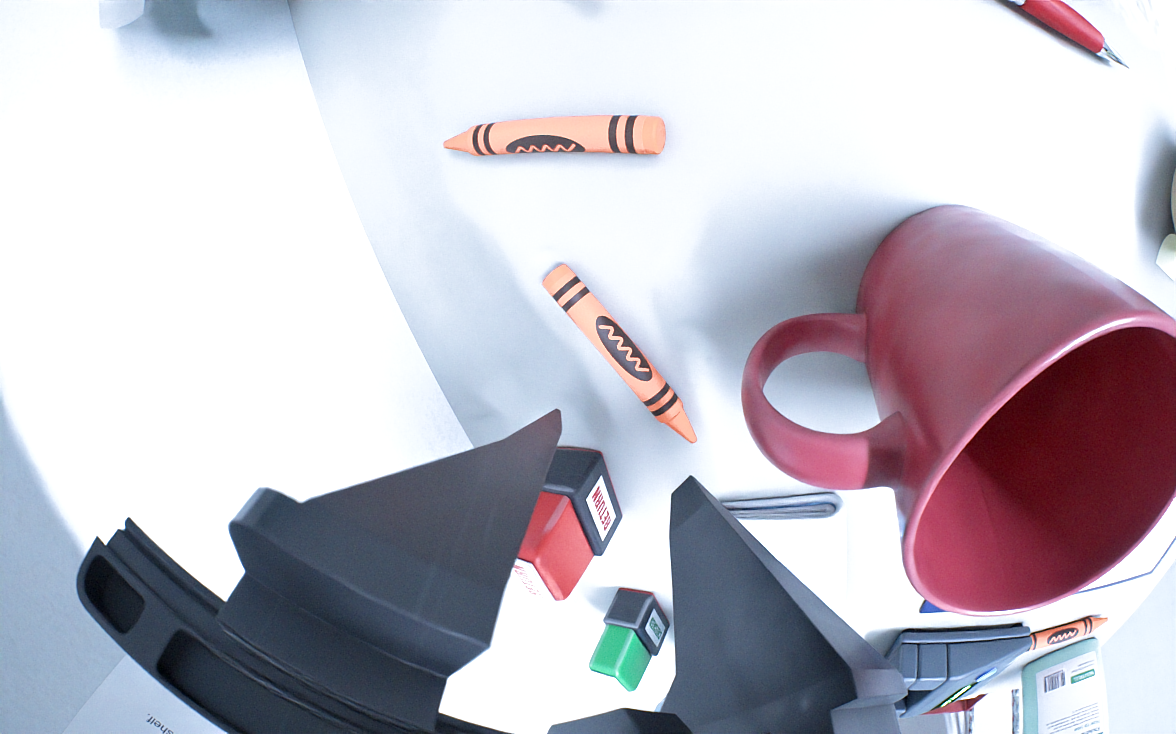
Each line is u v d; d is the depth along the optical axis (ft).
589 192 0.483
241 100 0.440
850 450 0.217
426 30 0.422
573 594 1.174
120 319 0.312
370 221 0.694
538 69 0.410
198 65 0.336
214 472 0.444
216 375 0.462
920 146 0.270
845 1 0.219
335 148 0.630
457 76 0.455
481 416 0.853
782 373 0.494
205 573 0.393
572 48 0.378
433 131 0.524
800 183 0.363
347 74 0.518
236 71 0.411
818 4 0.236
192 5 0.261
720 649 0.242
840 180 0.338
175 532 0.365
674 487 0.701
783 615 0.212
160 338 0.376
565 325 0.618
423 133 0.533
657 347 0.565
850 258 0.377
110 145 0.235
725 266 0.457
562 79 0.408
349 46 0.480
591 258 0.536
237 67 0.410
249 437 0.506
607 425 0.693
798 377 0.486
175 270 0.393
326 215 0.639
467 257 0.633
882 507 0.514
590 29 0.355
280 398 0.562
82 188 0.210
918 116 0.253
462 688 0.785
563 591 0.623
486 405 0.823
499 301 0.653
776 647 0.203
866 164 0.314
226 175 0.451
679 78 0.355
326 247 0.644
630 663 0.827
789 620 0.206
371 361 0.727
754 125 0.351
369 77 0.506
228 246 0.474
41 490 0.165
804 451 0.239
